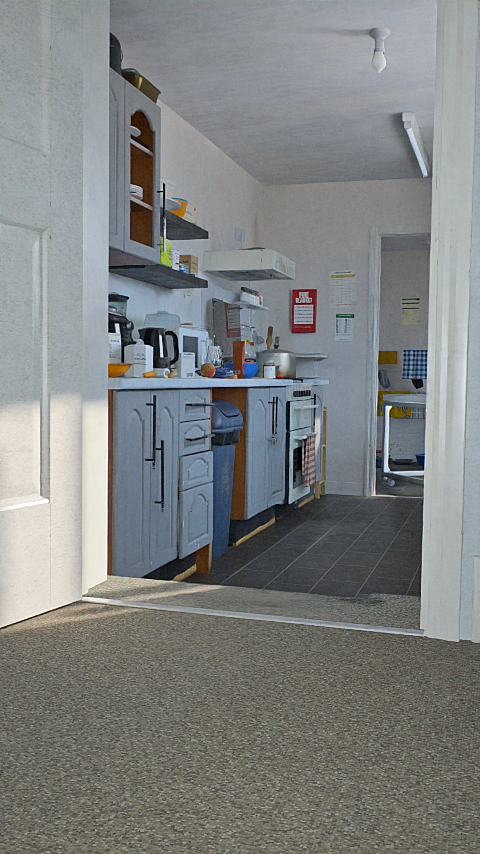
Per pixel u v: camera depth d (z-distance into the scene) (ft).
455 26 5.230
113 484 9.804
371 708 4.287
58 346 5.843
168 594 6.474
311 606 6.190
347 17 11.771
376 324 21.610
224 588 6.682
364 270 21.619
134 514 10.297
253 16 11.777
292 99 15.386
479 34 5.221
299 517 18.362
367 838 3.072
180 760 3.676
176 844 3.015
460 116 5.231
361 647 5.259
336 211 21.749
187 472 11.833
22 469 5.602
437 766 3.653
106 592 6.508
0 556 5.433
